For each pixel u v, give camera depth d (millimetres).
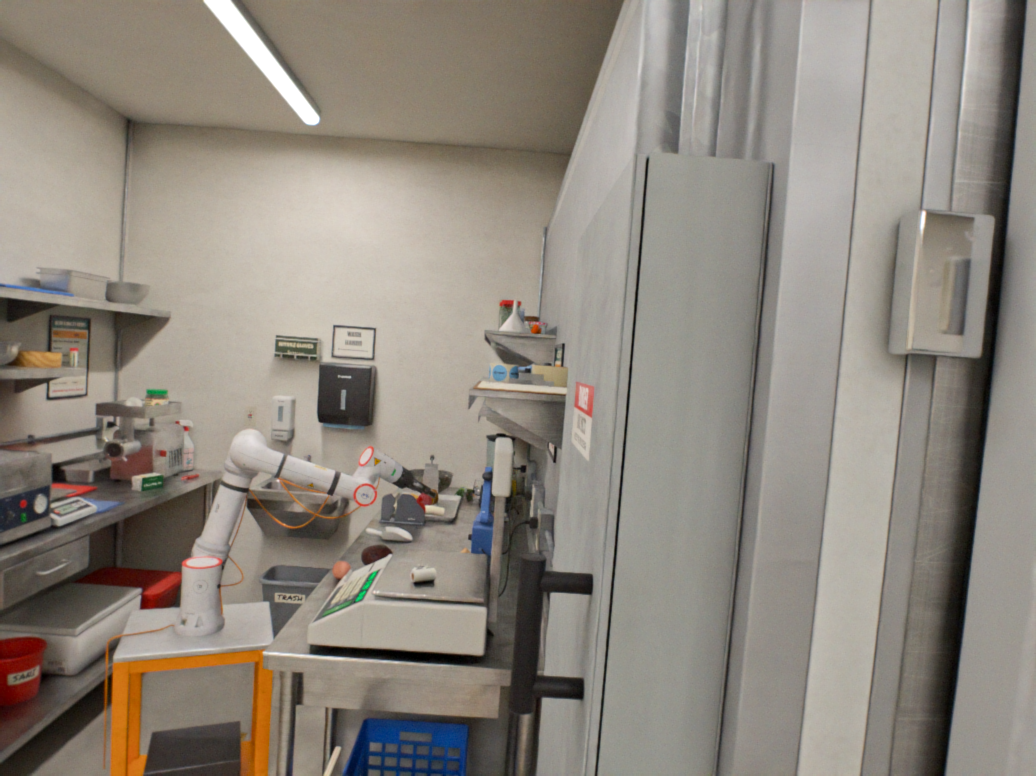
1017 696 411
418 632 1597
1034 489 411
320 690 1644
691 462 503
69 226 3146
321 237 3664
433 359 3708
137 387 3688
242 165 3637
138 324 3671
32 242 2904
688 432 502
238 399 3701
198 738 2139
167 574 3441
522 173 3664
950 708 478
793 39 473
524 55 2503
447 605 1602
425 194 3661
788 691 485
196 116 3454
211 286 3667
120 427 3096
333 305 3684
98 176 3338
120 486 3127
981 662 444
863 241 469
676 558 506
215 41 2559
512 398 1142
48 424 3102
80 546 2454
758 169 493
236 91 3068
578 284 811
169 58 2744
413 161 3651
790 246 468
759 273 497
